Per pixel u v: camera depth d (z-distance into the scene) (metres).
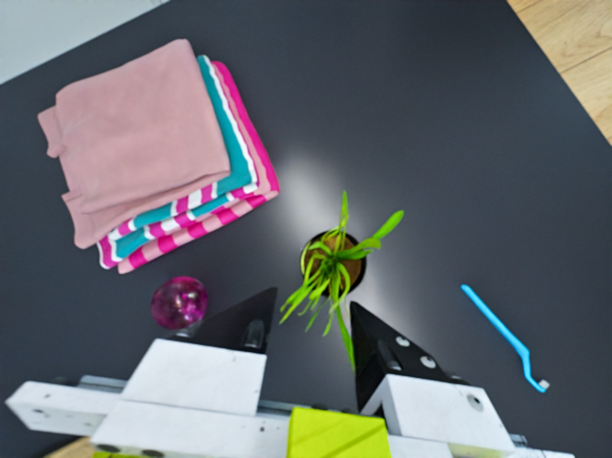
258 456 0.068
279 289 0.359
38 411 0.078
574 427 0.319
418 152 0.373
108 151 0.364
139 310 0.365
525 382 0.328
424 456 0.076
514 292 0.342
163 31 0.420
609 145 0.360
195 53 0.412
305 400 0.339
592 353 0.328
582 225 0.348
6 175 0.403
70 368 0.360
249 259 0.366
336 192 0.372
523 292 0.342
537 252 0.347
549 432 0.320
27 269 0.382
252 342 0.101
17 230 0.390
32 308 0.374
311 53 0.401
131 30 0.423
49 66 0.423
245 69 0.404
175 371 0.083
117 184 0.355
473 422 0.088
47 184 0.397
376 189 0.369
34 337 0.369
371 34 0.400
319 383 0.341
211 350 0.091
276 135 0.387
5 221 0.393
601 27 0.464
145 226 0.358
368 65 0.394
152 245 0.362
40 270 0.380
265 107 0.394
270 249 0.366
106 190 0.356
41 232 0.388
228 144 0.365
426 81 0.386
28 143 0.407
